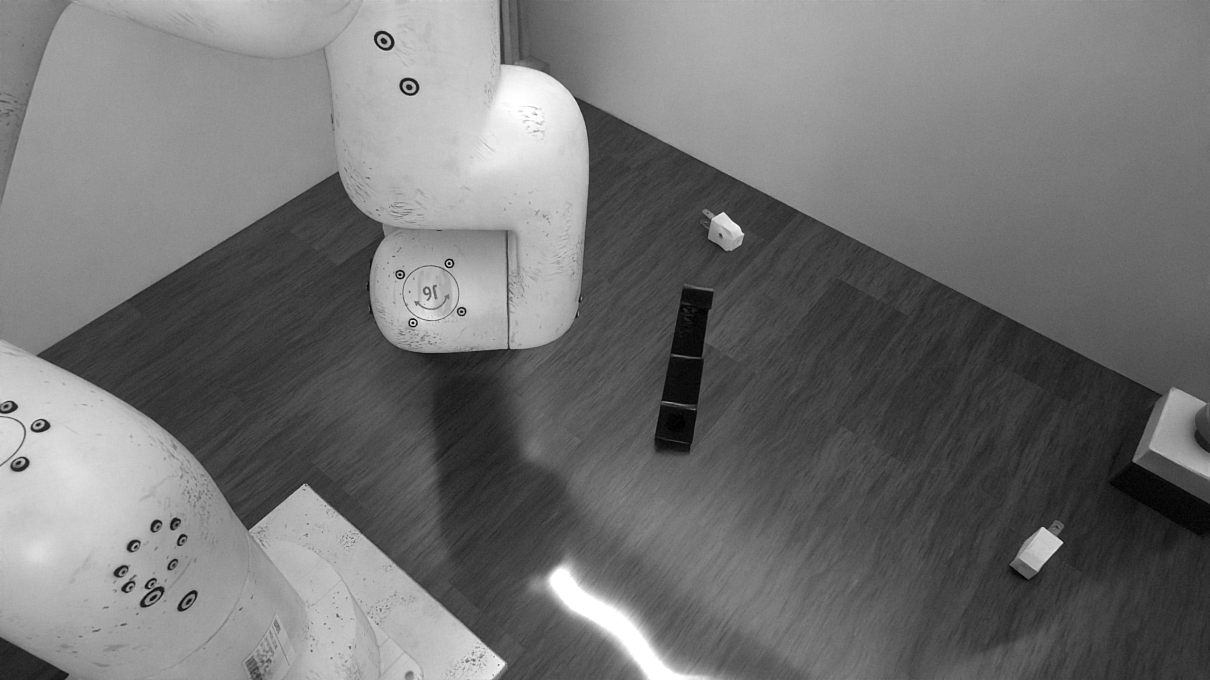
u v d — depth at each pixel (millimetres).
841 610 499
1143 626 501
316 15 233
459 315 419
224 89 608
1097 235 571
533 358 616
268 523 511
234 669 324
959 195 622
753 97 691
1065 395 615
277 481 540
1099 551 532
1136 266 567
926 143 613
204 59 582
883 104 616
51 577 224
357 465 550
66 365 594
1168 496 538
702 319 610
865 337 644
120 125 558
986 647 488
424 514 529
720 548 522
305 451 556
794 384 611
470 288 419
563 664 471
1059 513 549
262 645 335
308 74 663
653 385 604
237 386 588
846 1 583
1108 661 486
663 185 755
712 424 584
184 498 257
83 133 540
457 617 486
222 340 615
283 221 702
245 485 537
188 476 264
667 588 503
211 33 225
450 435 569
